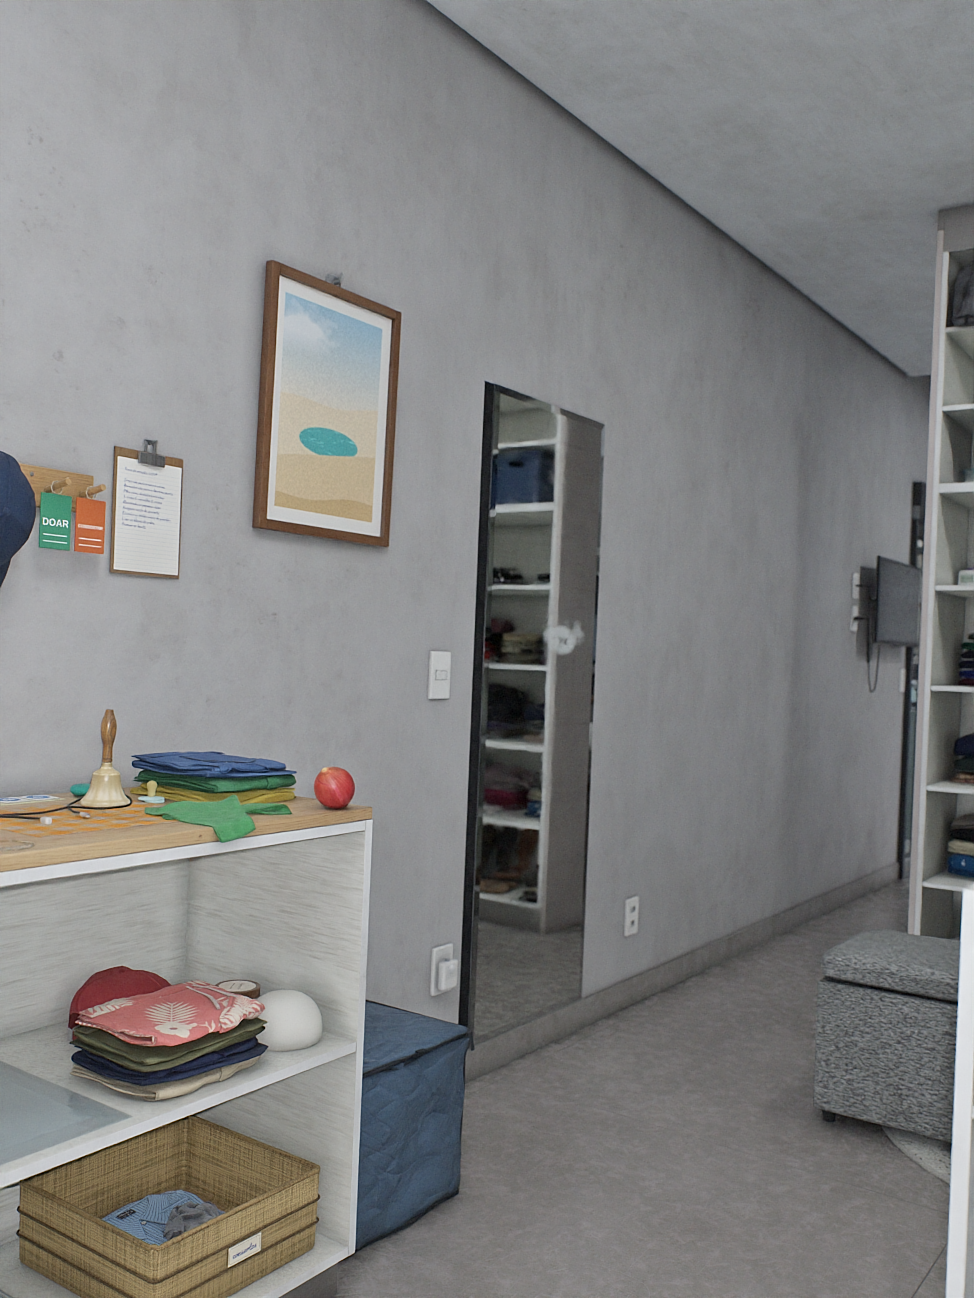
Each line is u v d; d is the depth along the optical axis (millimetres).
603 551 3636
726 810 4483
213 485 2342
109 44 2107
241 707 2425
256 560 2444
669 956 4121
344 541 2664
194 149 2273
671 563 4024
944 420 3951
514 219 3174
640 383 3795
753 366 4544
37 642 2031
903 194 3825
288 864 2141
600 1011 3701
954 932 4283
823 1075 2938
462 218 2984
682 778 4156
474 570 3081
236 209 2365
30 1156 1535
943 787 3892
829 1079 2929
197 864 2286
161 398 2229
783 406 4812
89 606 2114
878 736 6043
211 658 2354
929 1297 2146
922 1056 2798
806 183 3769
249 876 2200
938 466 3922
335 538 2607
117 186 2131
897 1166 2705
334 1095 2063
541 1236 2312
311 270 2546
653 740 3961
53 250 2029
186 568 2293
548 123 3295
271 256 2448
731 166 3663
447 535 2979
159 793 2043
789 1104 3058
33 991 2026
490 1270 2177
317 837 1935
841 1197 2535
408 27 2783
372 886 2787
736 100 3231
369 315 2678
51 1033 2011
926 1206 2509
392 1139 2274
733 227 4177
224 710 2387
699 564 4208
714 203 3965
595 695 3627
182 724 2299
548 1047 3424
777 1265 2238
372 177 2698
